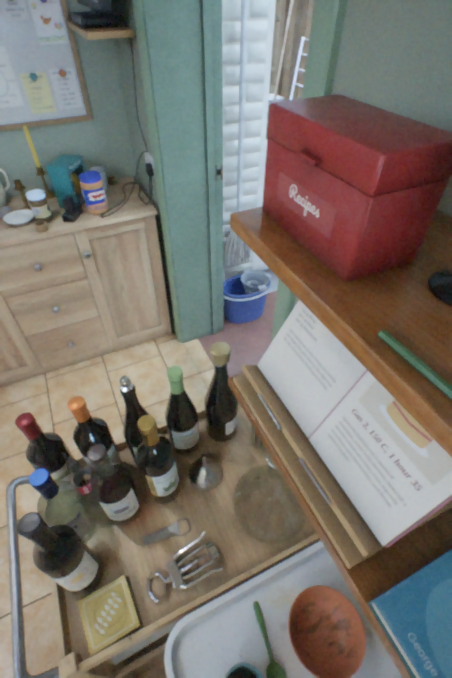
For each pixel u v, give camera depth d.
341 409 0.525
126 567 0.779
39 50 1.524
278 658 0.662
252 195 2.073
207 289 2.083
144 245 1.834
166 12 1.211
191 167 1.586
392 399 0.465
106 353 2.227
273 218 0.440
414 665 0.390
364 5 0.473
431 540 0.495
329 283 0.354
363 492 0.489
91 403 1.975
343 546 0.479
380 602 0.428
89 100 1.713
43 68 1.565
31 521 0.548
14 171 1.771
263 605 0.717
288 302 0.863
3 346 1.869
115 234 1.732
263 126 1.840
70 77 1.623
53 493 0.677
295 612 0.680
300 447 0.551
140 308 2.083
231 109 1.718
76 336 2.011
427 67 0.424
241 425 1.020
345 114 0.346
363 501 0.488
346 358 0.525
